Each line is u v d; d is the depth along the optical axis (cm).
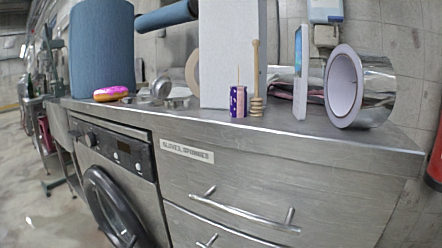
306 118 26.4
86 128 55.4
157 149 36.3
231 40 28.2
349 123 18.7
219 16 27.9
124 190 50.6
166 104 31.9
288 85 41.7
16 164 164.0
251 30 26.5
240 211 24.2
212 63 30.5
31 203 107.6
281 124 23.5
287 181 24.0
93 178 53.1
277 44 74.5
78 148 68.1
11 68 611.6
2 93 586.3
